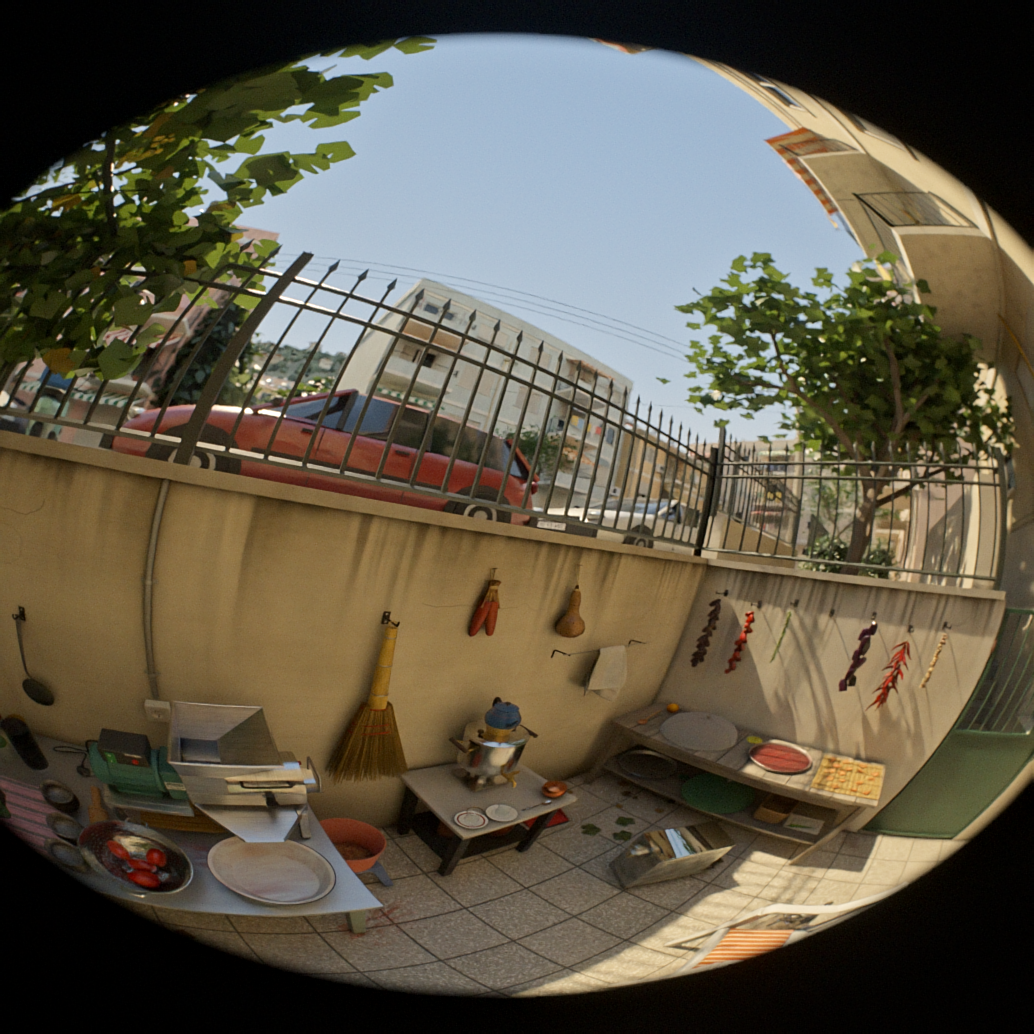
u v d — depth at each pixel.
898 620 1.179
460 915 0.447
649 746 1.571
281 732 0.890
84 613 0.582
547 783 1.085
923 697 0.856
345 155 0.415
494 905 0.537
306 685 0.949
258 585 0.877
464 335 1.274
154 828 0.282
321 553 0.973
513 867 0.850
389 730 1.022
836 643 1.422
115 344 0.571
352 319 1.035
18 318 0.329
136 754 0.375
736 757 1.254
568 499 1.645
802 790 0.815
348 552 1.016
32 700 0.390
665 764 1.702
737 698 1.738
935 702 0.776
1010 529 1.729
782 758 1.142
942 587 1.008
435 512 1.126
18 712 0.326
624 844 1.026
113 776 0.303
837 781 0.787
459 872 0.784
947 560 1.604
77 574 0.579
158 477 0.710
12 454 0.430
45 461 0.505
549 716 1.565
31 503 0.487
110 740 0.369
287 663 0.919
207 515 0.793
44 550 0.517
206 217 0.535
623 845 1.017
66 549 0.561
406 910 0.445
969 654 0.740
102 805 0.249
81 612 0.577
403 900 0.517
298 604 0.941
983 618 0.747
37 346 0.440
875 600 1.326
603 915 0.422
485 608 1.241
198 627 0.779
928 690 0.853
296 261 0.862
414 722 1.163
